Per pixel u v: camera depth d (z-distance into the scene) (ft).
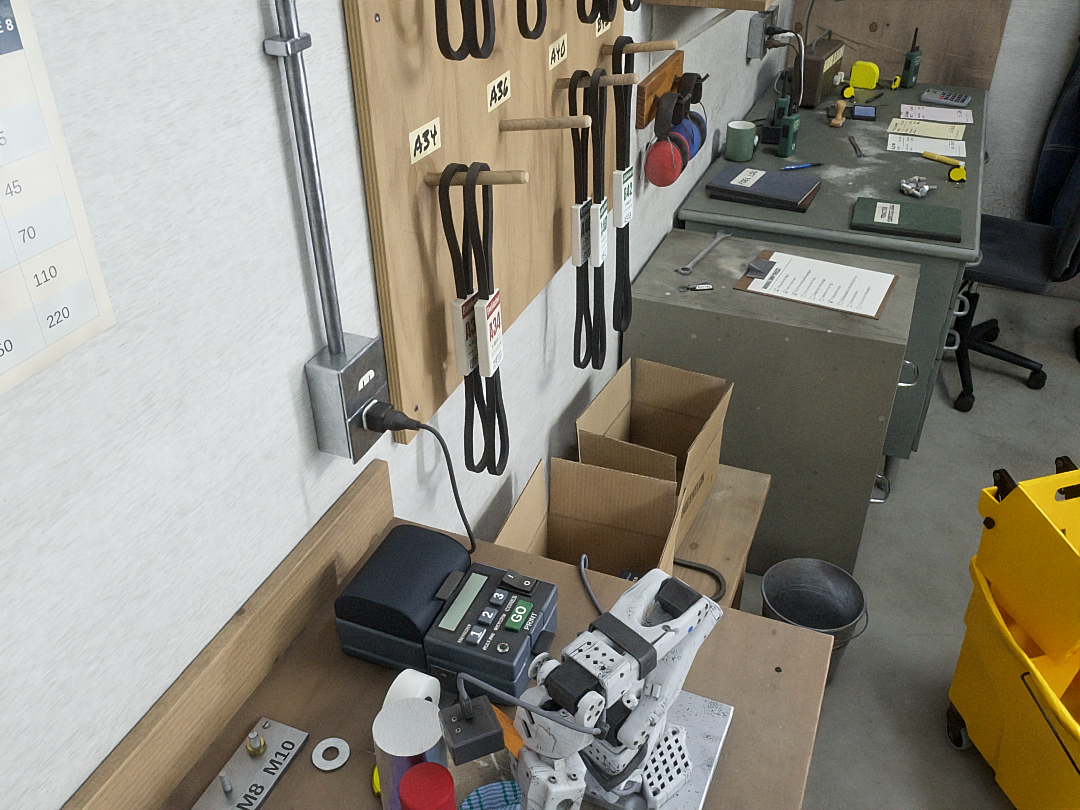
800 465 7.202
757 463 7.341
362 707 3.270
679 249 7.657
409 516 4.398
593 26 5.161
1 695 2.374
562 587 3.732
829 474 7.146
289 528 3.460
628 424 6.821
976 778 6.338
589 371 6.694
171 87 2.493
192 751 3.060
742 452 7.340
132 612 2.764
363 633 3.330
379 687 3.340
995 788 6.276
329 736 3.174
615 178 5.673
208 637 3.134
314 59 3.038
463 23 3.447
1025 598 5.687
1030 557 5.567
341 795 2.993
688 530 6.331
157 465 2.737
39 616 2.438
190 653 3.061
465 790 3.002
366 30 3.154
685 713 3.177
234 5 2.650
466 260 3.918
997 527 5.805
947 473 9.022
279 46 2.765
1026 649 6.590
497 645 3.183
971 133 9.554
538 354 5.615
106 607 2.659
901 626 7.449
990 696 6.011
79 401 2.418
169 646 2.954
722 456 7.431
